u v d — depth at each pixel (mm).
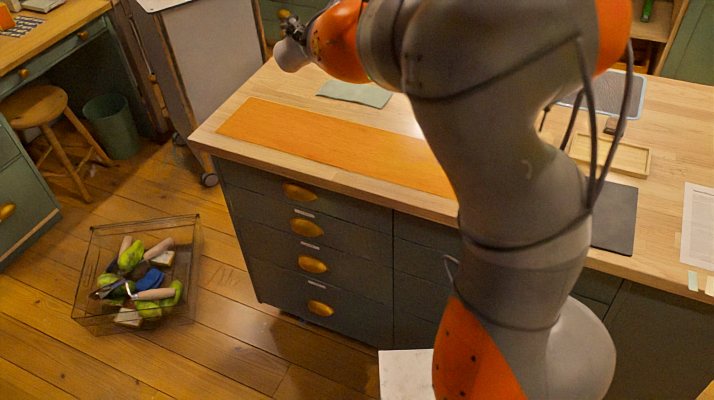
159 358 1909
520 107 452
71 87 2782
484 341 588
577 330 638
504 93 440
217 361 1890
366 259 1463
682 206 1124
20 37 2085
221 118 1419
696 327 1104
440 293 1415
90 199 2476
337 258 1517
